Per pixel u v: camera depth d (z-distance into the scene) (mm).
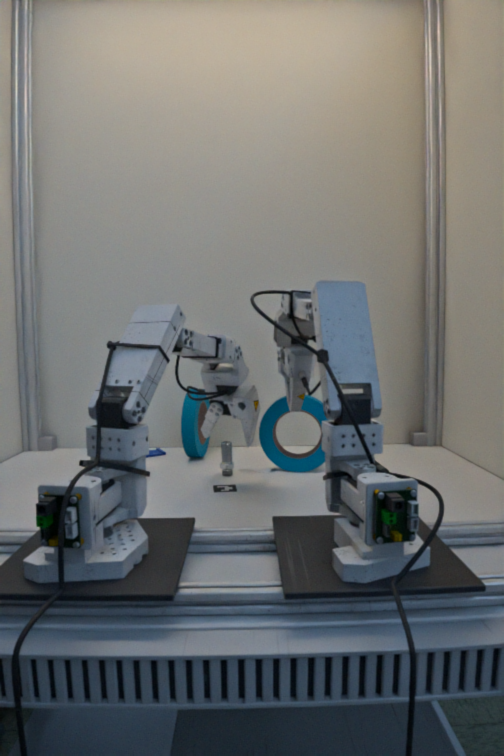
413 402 968
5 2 834
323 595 353
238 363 642
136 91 906
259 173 924
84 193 920
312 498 644
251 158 921
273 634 347
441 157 899
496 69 699
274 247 936
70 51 896
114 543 407
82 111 907
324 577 375
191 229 930
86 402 954
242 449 941
